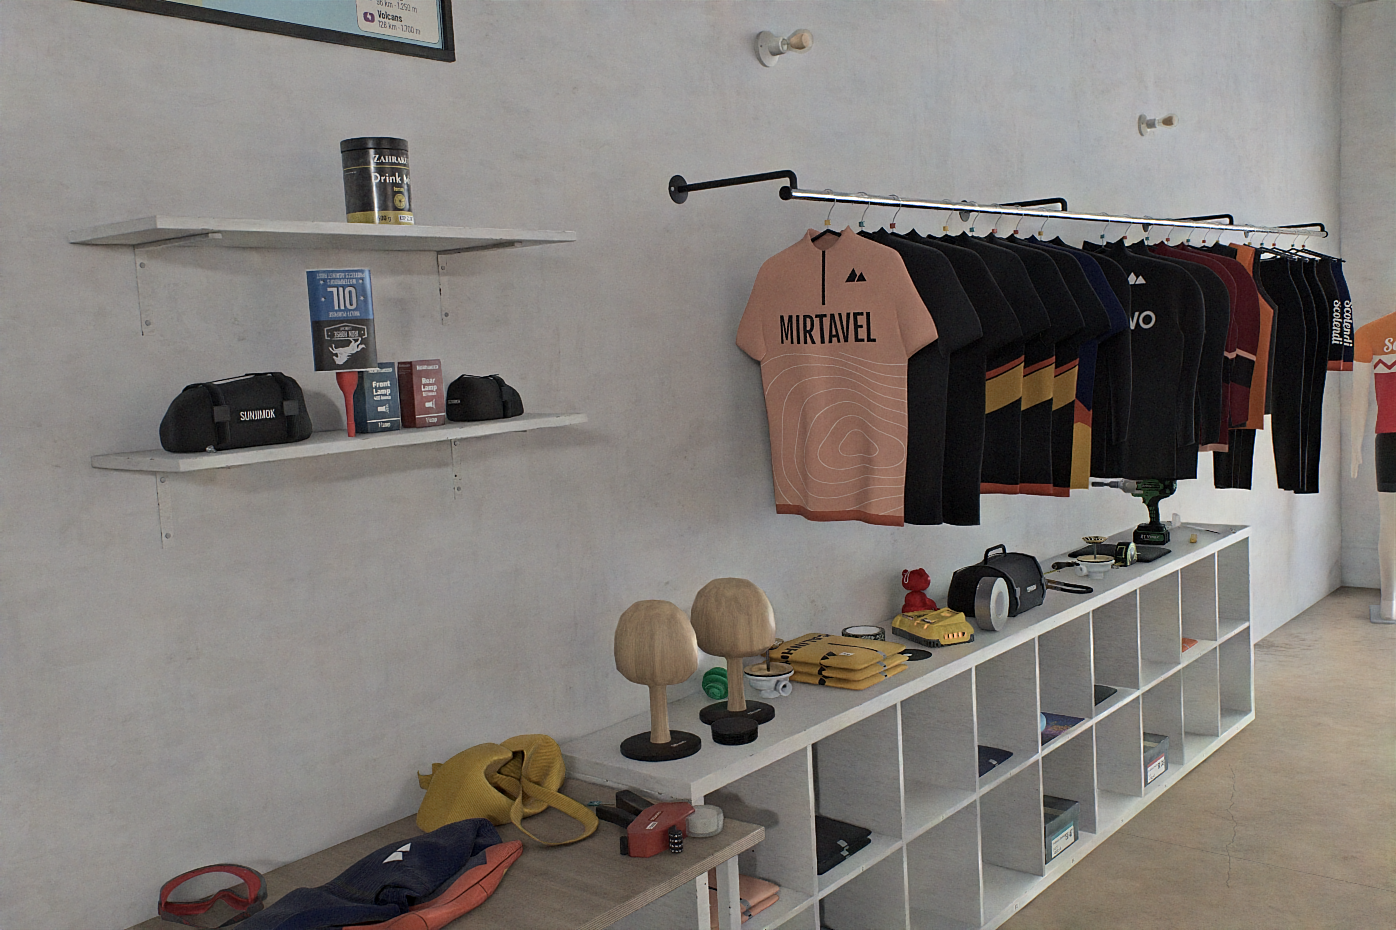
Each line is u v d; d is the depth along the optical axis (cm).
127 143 205.9
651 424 301.5
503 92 264.9
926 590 400.0
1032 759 367.9
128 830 208.4
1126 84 509.3
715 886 281.3
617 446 292.8
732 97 321.9
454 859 216.0
